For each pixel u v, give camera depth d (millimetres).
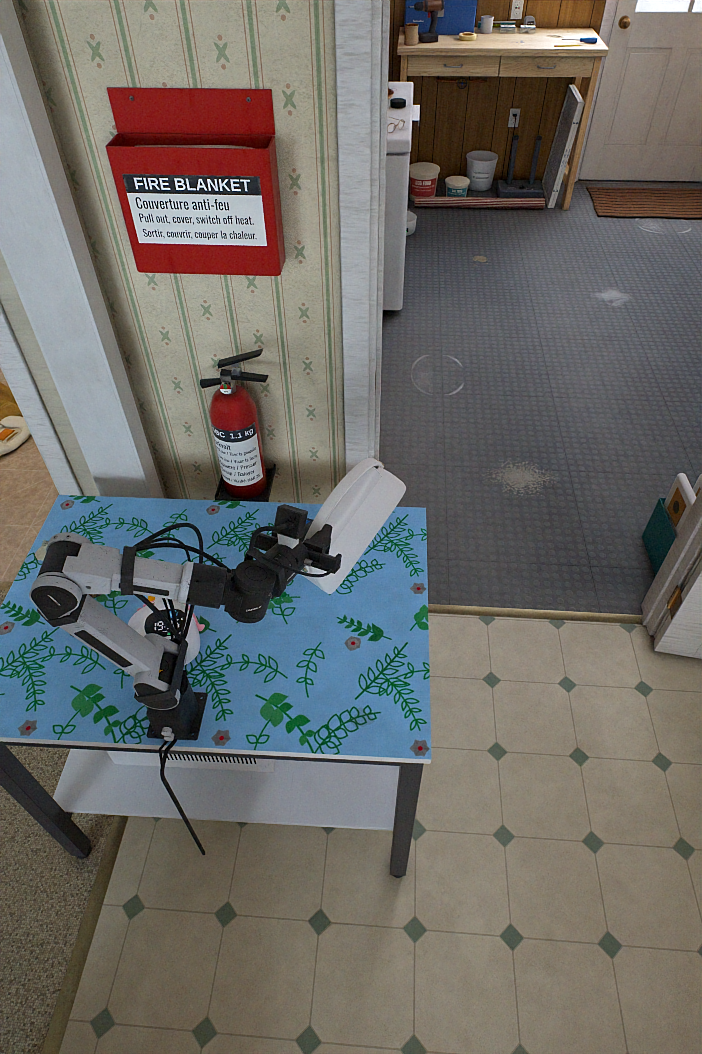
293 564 992
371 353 1456
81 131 1169
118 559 892
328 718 1177
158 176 1144
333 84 1090
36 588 849
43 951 1561
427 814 1768
